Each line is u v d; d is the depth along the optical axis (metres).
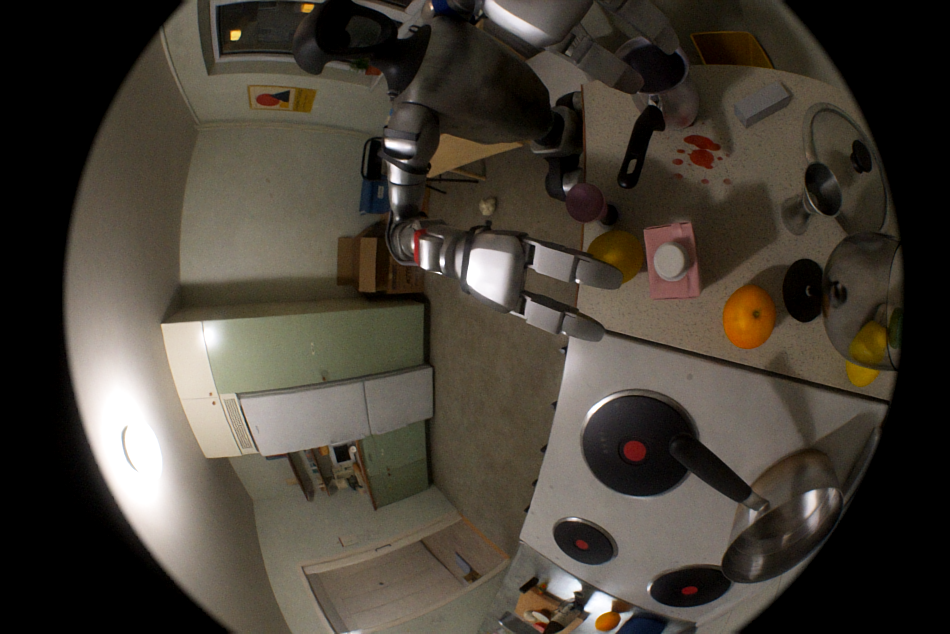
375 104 1.604
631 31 0.647
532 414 1.594
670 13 0.414
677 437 0.162
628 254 0.255
